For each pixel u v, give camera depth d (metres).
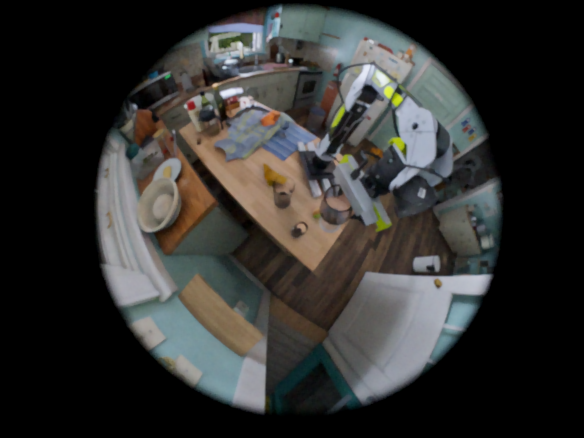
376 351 0.509
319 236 0.527
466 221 1.296
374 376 0.341
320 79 1.924
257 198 0.532
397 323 0.574
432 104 1.017
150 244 0.285
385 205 1.843
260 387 0.146
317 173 0.572
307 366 0.777
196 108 0.454
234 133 0.583
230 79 0.938
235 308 0.433
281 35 0.871
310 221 0.542
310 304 1.175
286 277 1.239
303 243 0.505
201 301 0.276
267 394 0.604
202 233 0.537
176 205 0.343
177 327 0.169
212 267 0.661
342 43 1.105
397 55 0.658
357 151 2.161
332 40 1.128
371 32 0.699
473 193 1.162
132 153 0.345
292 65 1.471
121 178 0.243
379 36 0.695
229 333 0.259
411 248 1.681
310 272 1.301
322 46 1.311
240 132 0.583
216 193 1.390
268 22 0.673
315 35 1.073
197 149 0.558
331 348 0.859
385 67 0.794
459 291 0.324
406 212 0.149
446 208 1.879
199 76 0.883
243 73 1.245
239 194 0.522
